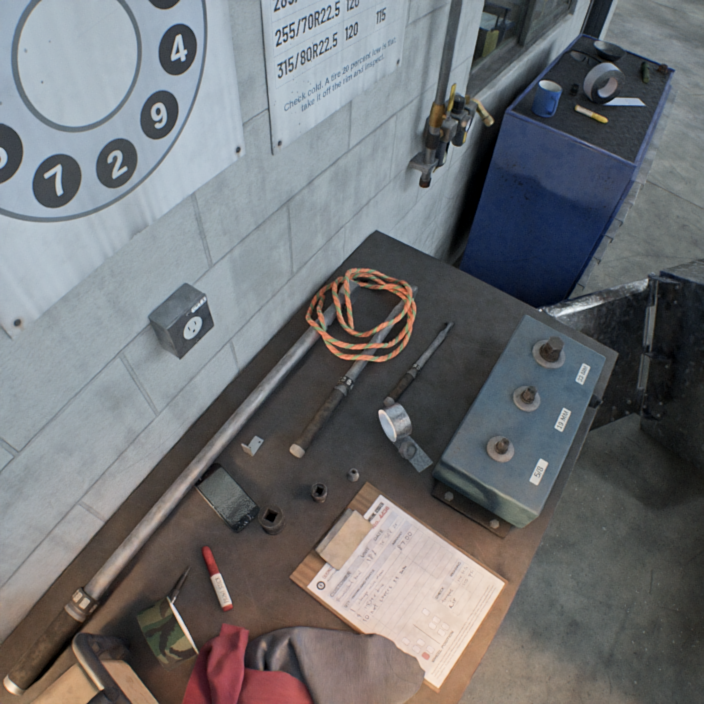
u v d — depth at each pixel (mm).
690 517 1813
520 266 1980
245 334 1018
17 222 459
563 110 1580
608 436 2008
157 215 632
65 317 584
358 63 841
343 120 912
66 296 570
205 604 814
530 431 902
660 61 4230
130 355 733
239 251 849
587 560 1725
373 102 972
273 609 816
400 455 981
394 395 1028
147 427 869
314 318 1157
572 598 1650
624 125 1560
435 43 1062
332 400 1009
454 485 917
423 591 837
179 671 751
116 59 457
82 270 568
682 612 1612
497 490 840
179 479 897
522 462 868
